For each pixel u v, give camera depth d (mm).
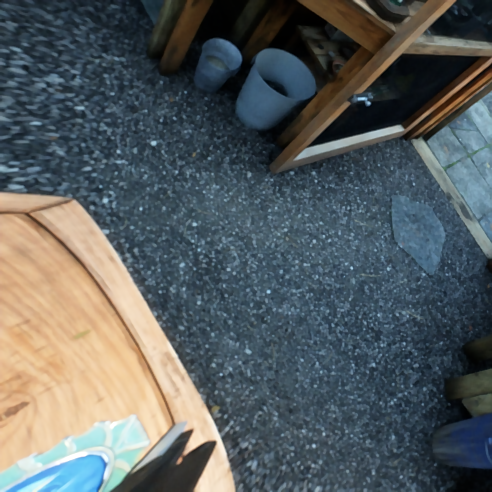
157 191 1087
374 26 1129
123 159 1032
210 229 1190
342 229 1598
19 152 929
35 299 292
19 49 1053
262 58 1439
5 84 997
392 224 1820
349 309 1421
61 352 286
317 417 1087
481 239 2306
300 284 1335
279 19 1511
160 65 1251
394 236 1784
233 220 1268
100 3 1246
